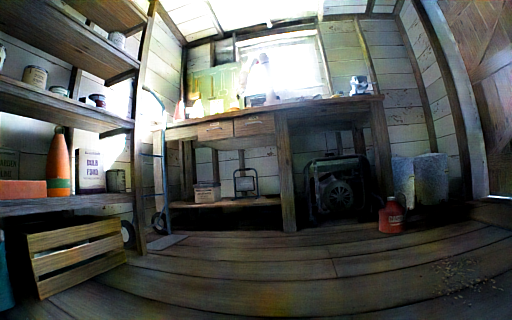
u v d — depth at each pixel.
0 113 0.479
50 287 0.402
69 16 0.515
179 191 2.060
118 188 0.878
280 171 1.318
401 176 1.367
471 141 1.173
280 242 1.099
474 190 1.138
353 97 1.234
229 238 1.250
